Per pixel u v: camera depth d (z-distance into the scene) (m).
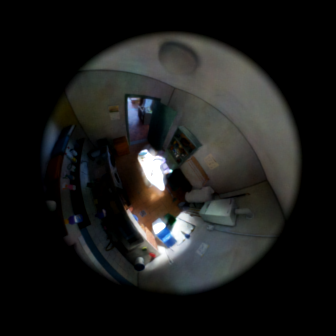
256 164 0.690
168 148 2.510
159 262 0.430
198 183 2.251
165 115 1.713
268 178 0.426
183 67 0.124
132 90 0.910
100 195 0.730
